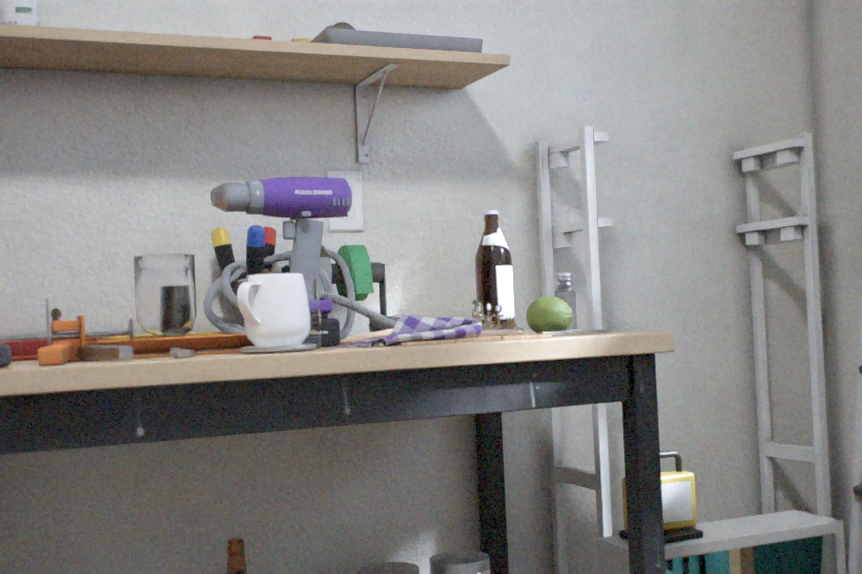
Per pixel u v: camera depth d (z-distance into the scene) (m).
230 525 1.926
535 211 2.194
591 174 2.010
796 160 2.229
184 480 1.897
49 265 1.822
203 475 1.910
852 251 2.402
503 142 2.171
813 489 2.450
